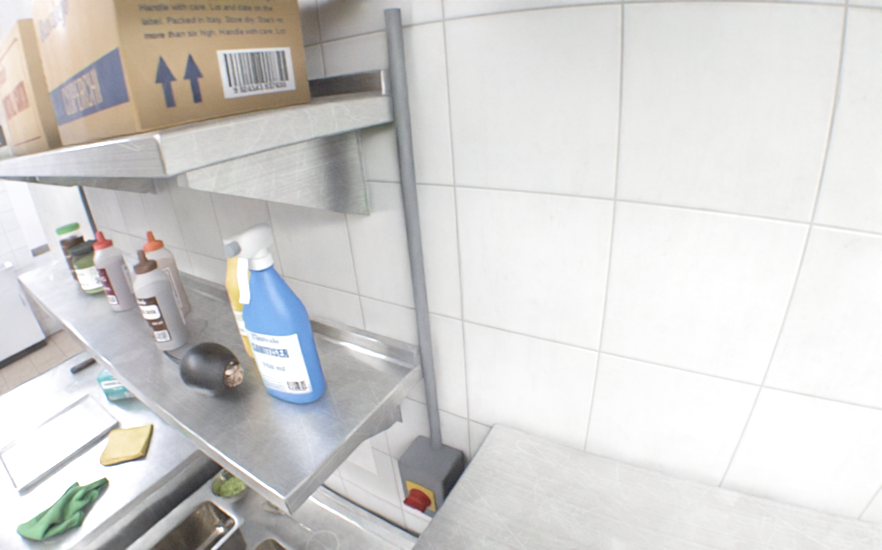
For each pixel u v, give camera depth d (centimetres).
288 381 57.0
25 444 115.1
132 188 88.1
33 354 343.8
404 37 48.7
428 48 47.8
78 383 158.0
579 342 53.7
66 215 156.5
